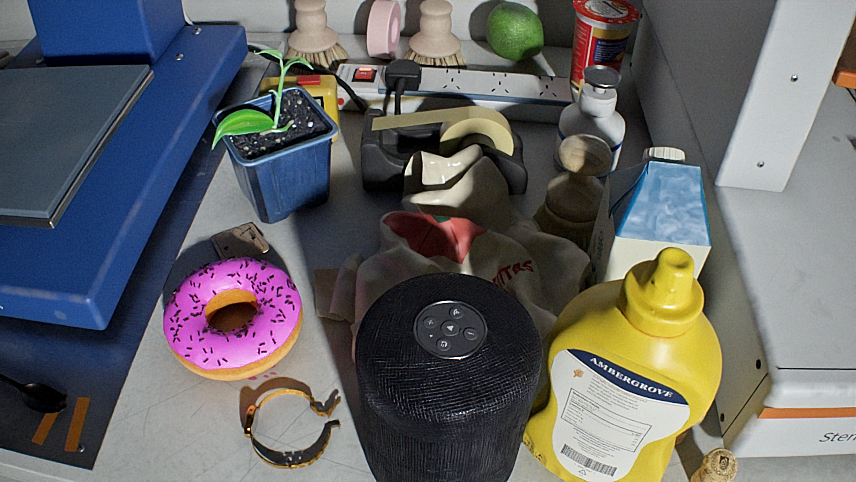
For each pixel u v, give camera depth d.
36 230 0.494
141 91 0.541
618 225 0.435
